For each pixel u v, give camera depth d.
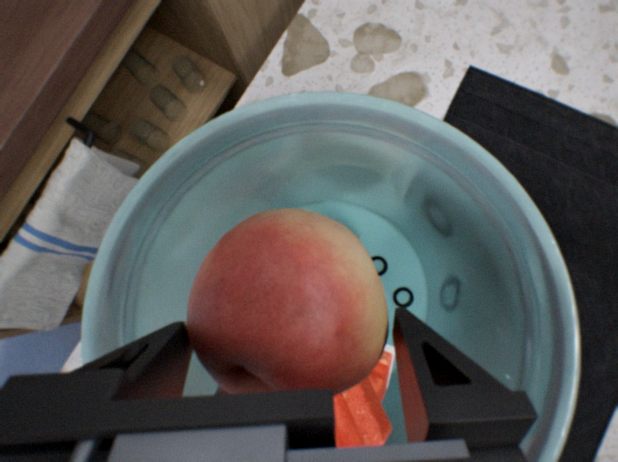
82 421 0.085
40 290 0.562
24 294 0.538
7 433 0.084
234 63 0.814
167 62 0.892
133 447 0.082
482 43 0.527
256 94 0.540
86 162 0.505
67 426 0.084
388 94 0.527
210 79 0.881
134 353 0.122
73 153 0.495
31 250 0.500
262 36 0.833
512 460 0.074
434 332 0.131
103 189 0.575
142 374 0.106
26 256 0.498
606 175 0.493
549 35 0.522
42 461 0.092
